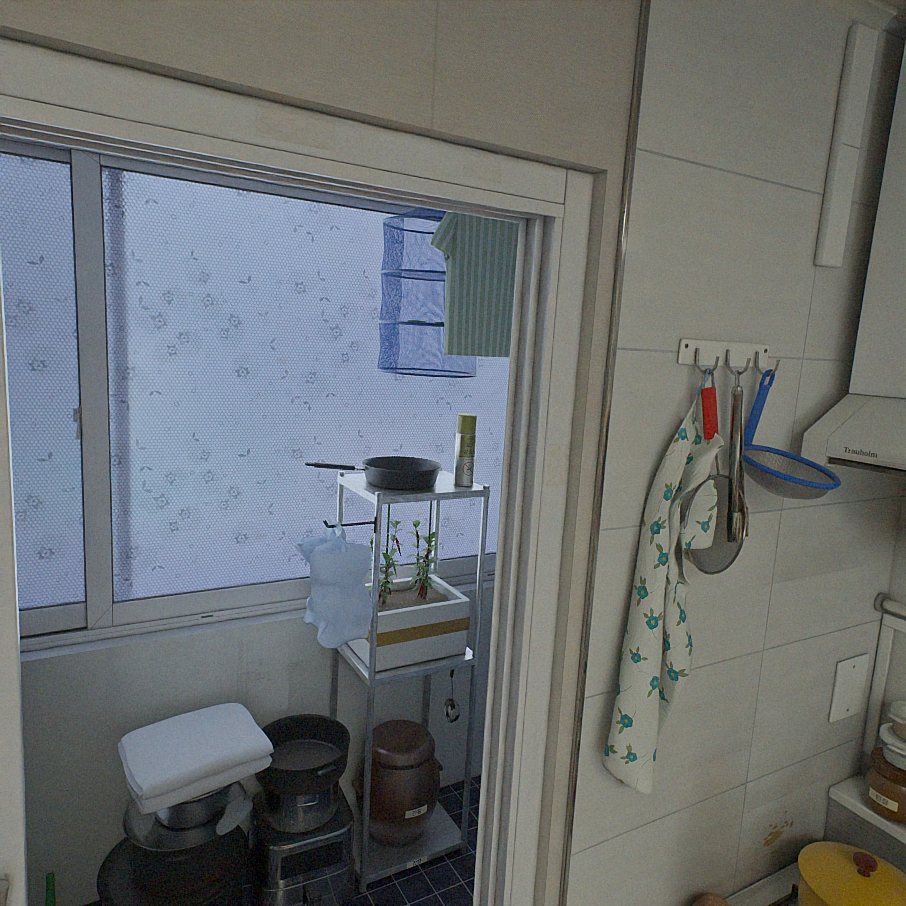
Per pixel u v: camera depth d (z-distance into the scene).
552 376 0.895
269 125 0.671
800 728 1.277
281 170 0.722
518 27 0.762
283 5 0.639
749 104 0.946
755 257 1.005
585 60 0.812
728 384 1.022
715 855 1.207
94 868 2.120
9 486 0.653
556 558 0.950
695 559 1.052
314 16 0.654
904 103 1.032
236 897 1.977
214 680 2.206
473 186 0.793
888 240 1.055
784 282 1.046
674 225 0.915
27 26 0.550
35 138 0.646
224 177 2.038
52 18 0.557
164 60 0.599
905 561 1.323
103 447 1.996
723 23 0.898
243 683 2.256
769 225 1.008
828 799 1.369
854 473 1.227
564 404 0.912
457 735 2.742
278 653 2.300
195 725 2.011
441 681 2.658
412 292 2.269
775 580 1.163
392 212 2.319
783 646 1.207
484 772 1.054
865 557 1.292
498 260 1.745
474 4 0.732
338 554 1.881
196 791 1.835
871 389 1.082
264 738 1.989
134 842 1.847
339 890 2.128
